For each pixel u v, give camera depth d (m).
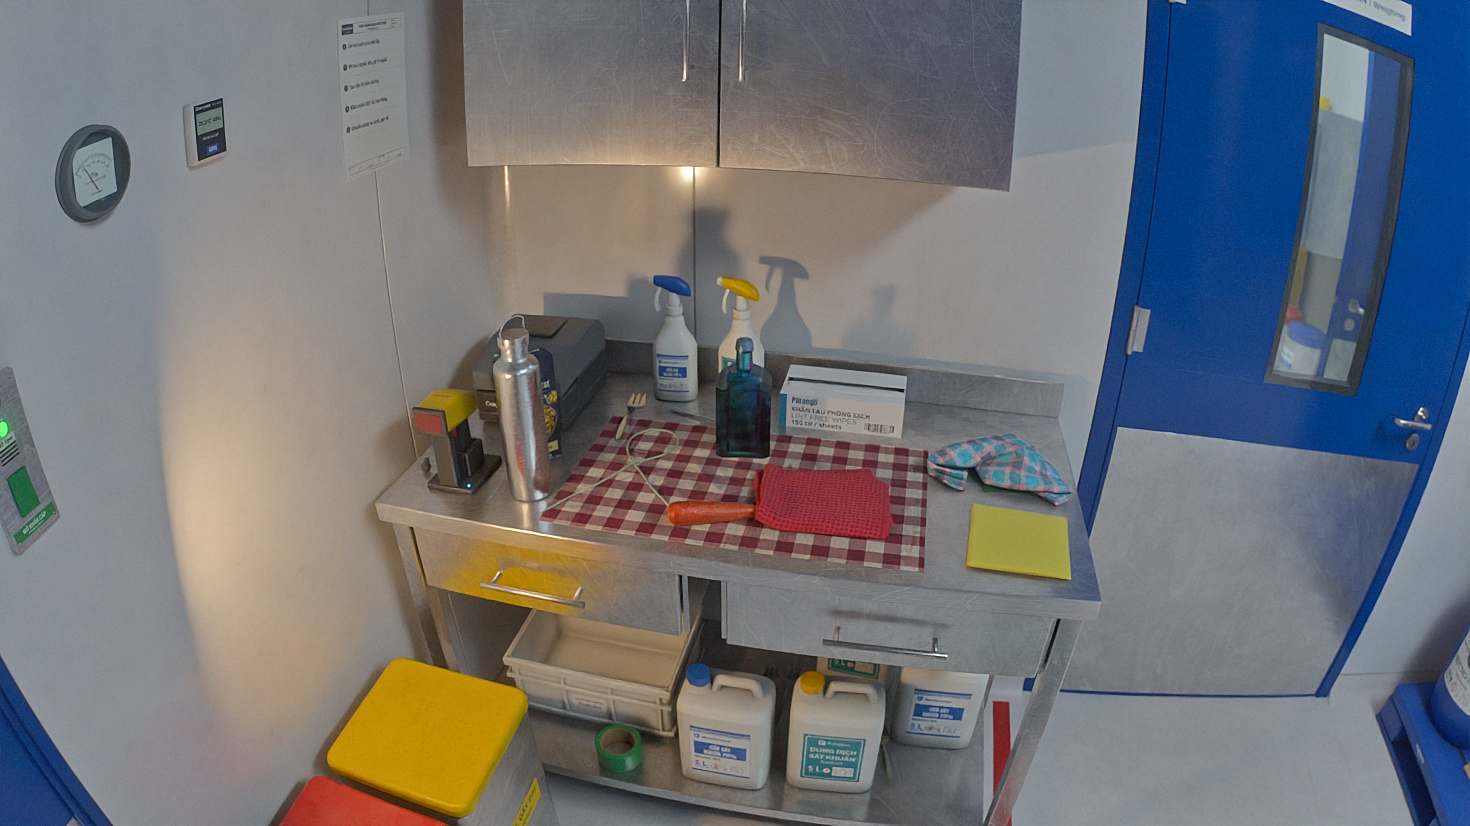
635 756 1.684
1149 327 1.663
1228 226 1.518
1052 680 1.297
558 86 1.352
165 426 0.898
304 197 1.147
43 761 0.630
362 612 1.439
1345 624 1.897
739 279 1.643
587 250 1.834
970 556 1.282
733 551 1.300
